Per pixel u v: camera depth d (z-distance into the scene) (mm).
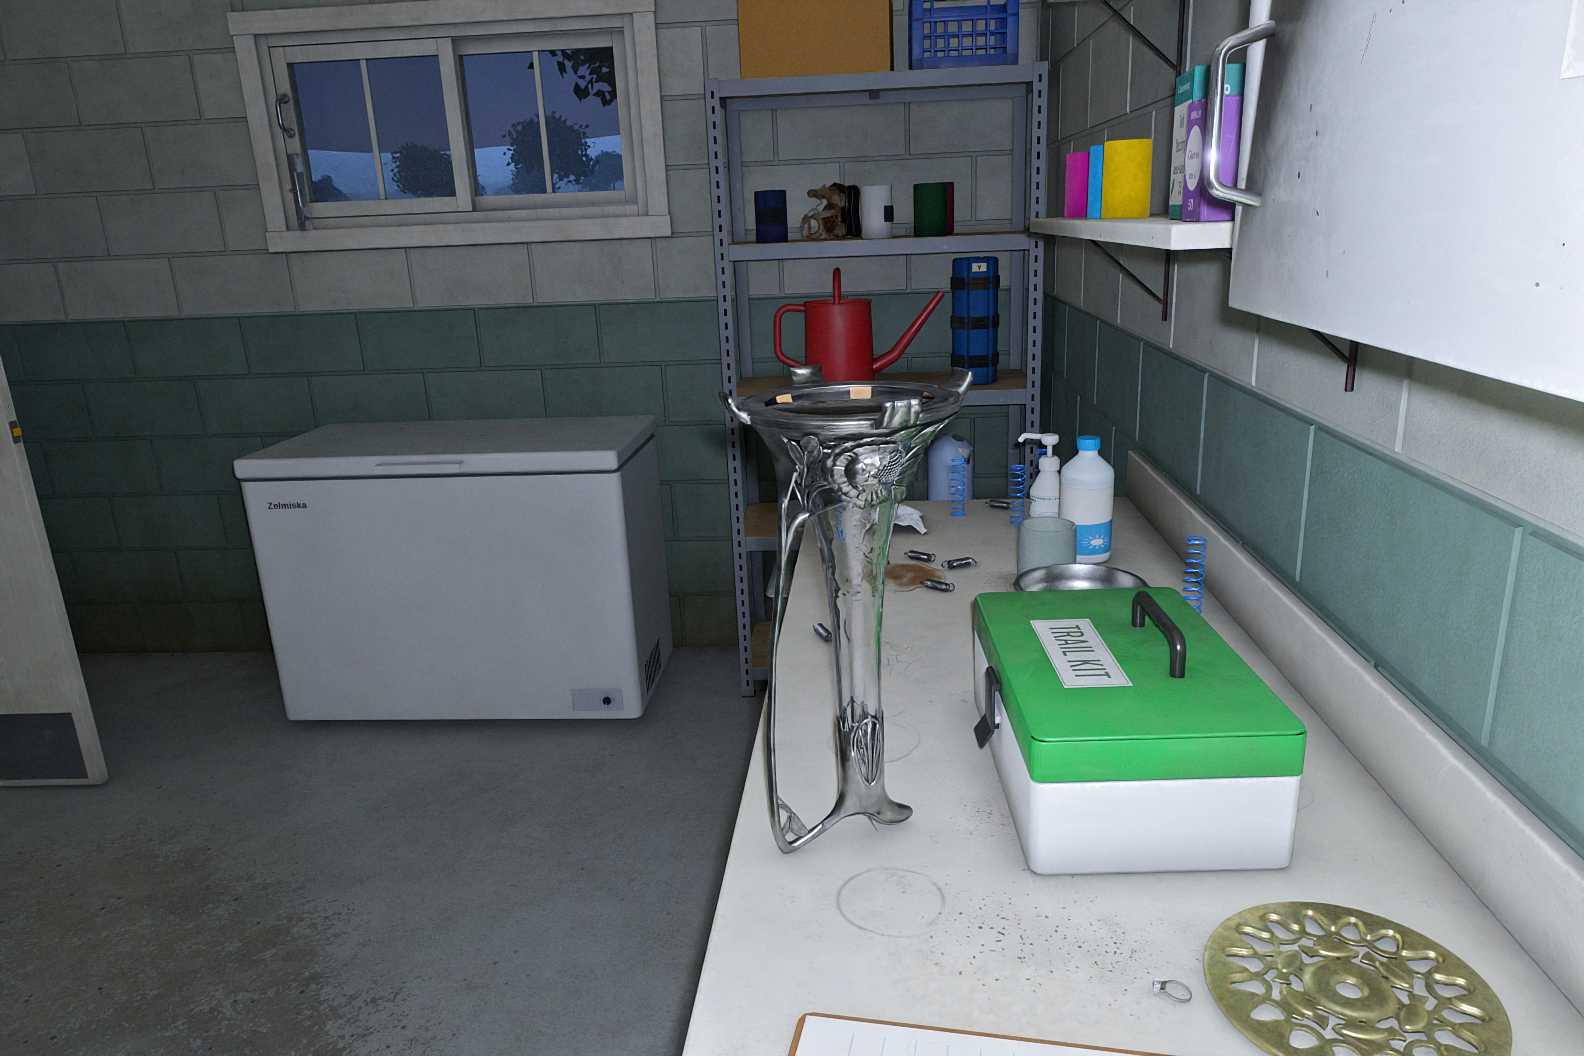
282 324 3470
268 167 3315
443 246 3364
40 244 3448
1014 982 761
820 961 791
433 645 3072
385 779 2896
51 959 2222
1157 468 1848
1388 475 1006
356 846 2585
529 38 3204
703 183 3251
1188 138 1011
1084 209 1703
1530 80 425
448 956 2180
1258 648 1306
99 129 3329
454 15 3148
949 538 1794
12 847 2643
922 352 3355
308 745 3108
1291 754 841
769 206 2953
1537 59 420
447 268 3380
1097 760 845
